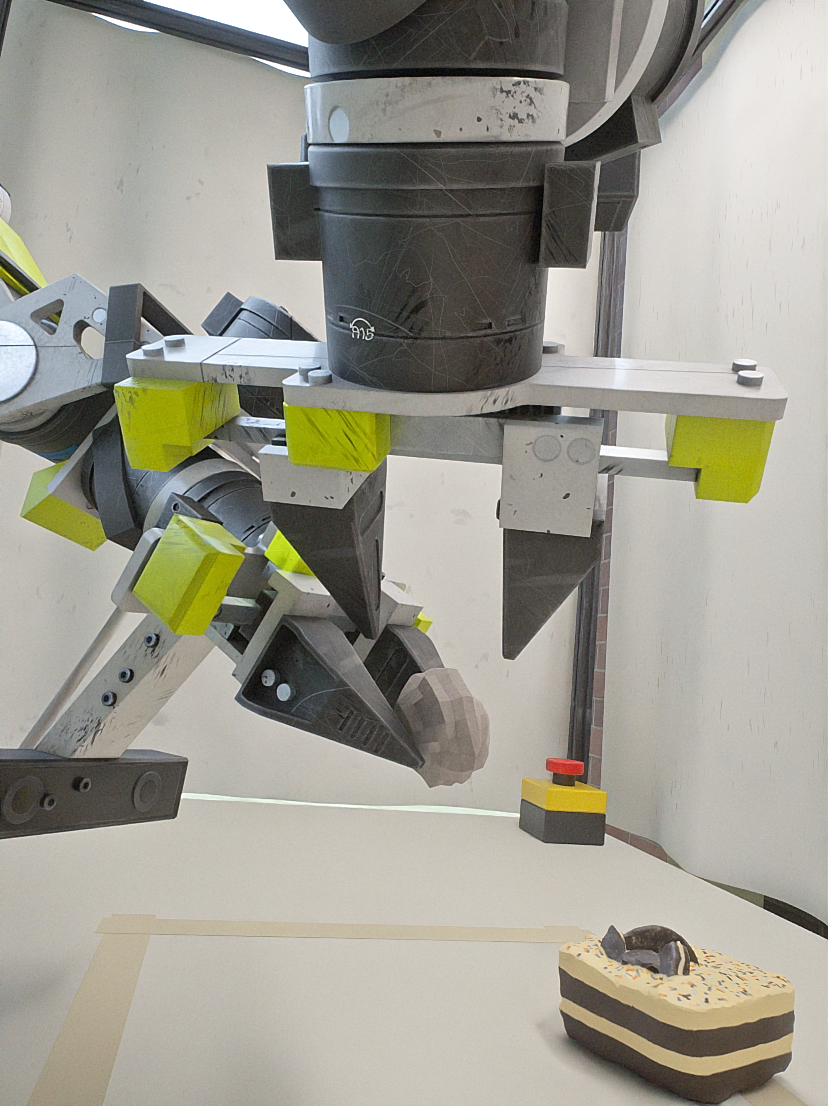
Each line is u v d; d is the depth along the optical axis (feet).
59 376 1.016
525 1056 1.046
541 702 3.046
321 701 0.790
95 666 2.656
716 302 2.560
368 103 0.464
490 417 0.588
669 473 0.607
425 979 1.275
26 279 1.141
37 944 1.261
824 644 1.996
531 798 2.596
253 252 3.018
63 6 2.932
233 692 2.781
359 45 0.456
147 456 0.656
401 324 0.527
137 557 0.751
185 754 2.723
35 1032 0.982
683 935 1.648
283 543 0.878
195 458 1.037
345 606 0.784
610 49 0.544
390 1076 0.961
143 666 1.008
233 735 2.759
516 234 0.512
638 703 2.854
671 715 2.594
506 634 0.753
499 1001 1.217
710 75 2.873
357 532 0.701
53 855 1.780
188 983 1.170
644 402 0.551
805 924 2.109
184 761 1.218
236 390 0.706
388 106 0.460
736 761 2.185
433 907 1.671
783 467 2.215
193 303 2.898
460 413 0.551
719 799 2.200
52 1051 0.940
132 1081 0.894
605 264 3.234
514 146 0.478
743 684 2.208
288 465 0.643
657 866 2.289
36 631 2.673
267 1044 1.010
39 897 1.487
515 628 0.742
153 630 1.018
